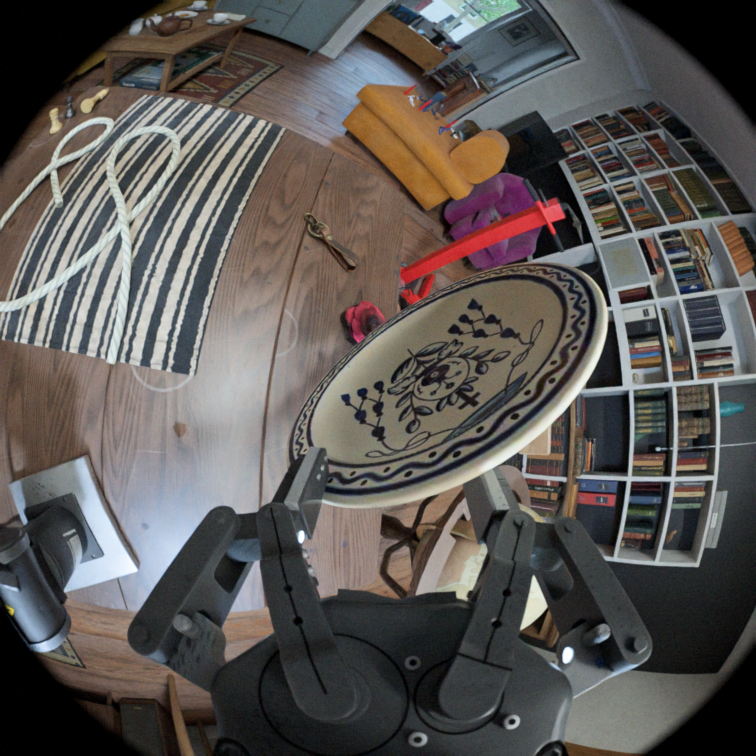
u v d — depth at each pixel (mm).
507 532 69
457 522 484
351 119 1143
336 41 991
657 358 1093
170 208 204
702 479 722
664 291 1152
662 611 673
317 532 322
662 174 852
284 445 308
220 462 253
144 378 202
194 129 197
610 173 1245
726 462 674
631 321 1251
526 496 637
